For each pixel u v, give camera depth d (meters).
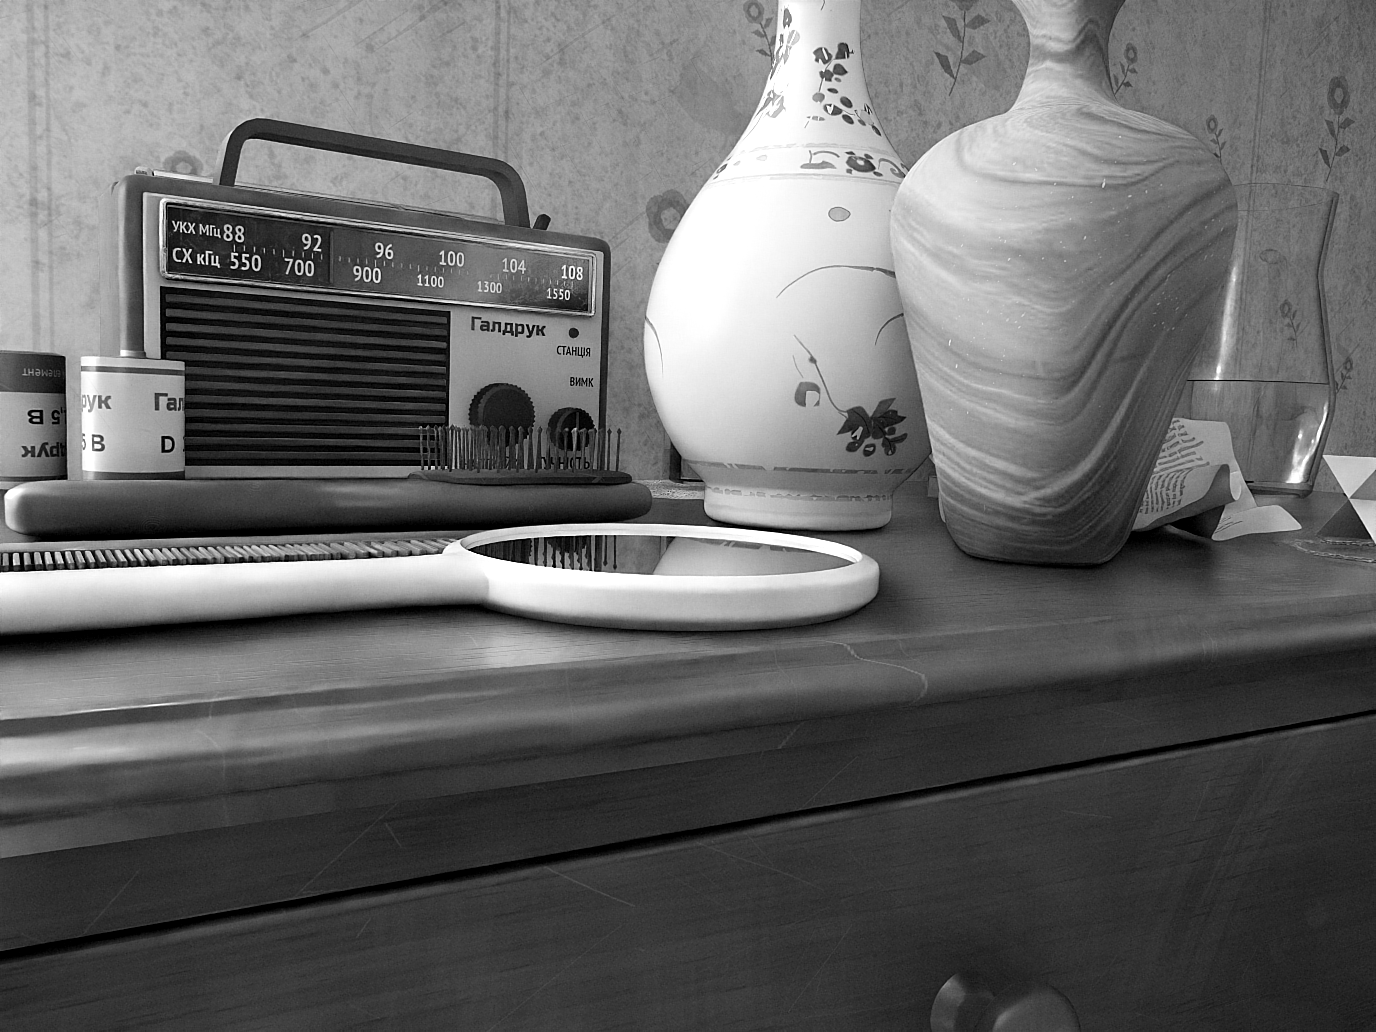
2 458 0.462
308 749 0.178
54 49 0.606
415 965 0.209
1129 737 0.303
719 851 0.240
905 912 0.269
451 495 0.396
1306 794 0.347
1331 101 1.159
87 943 0.182
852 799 0.257
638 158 0.782
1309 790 0.347
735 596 0.239
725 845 0.241
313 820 0.197
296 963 0.198
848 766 0.255
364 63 0.685
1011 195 0.333
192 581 0.221
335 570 0.240
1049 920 0.294
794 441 0.425
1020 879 0.287
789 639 0.236
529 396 0.545
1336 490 1.235
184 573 0.224
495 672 0.200
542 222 0.582
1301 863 0.349
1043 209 0.329
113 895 0.182
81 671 0.187
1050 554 0.364
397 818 0.204
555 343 0.550
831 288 0.409
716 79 0.805
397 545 0.337
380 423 0.503
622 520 0.450
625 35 0.767
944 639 0.251
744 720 0.219
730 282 0.419
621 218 0.780
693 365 0.431
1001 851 0.283
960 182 0.344
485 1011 0.217
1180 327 0.345
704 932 0.240
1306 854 0.350
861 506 0.452
